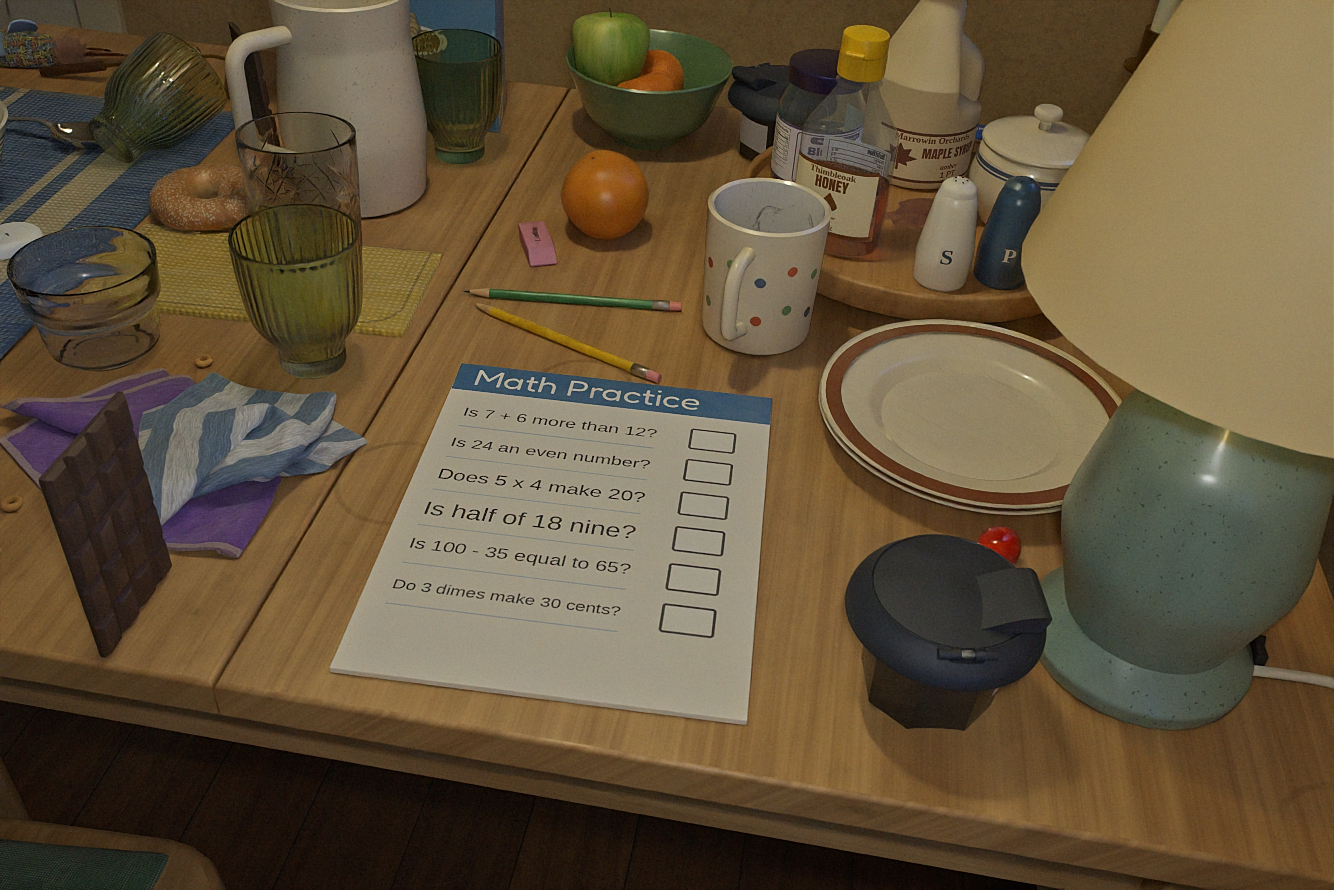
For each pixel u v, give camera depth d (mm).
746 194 872
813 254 828
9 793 1179
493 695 619
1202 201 443
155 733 1490
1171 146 455
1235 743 622
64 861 830
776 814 683
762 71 1104
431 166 1076
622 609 665
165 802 1415
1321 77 410
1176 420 556
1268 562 553
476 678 621
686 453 774
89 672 624
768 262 818
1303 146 417
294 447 724
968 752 608
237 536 688
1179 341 455
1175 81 458
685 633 654
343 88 923
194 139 1083
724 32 1625
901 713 613
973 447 787
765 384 846
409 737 613
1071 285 495
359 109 934
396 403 804
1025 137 930
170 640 635
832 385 807
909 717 610
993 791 590
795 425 811
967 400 827
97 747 1469
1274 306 433
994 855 673
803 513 742
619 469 758
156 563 657
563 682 623
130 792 1423
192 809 1410
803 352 879
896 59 980
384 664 625
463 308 899
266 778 1449
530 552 696
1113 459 579
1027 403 829
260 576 674
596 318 899
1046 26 1552
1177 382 458
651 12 1624
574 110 1188
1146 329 464
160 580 665
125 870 831
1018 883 1397
